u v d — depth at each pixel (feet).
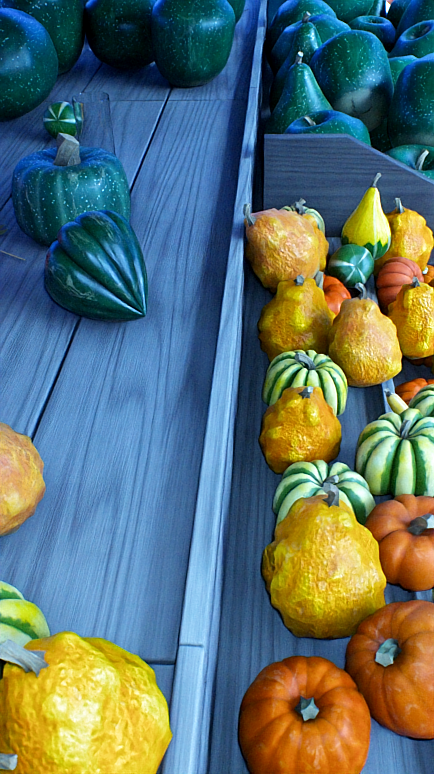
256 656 2.021
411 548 2.007
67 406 2.335
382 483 2.308
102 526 1.939
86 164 3.050
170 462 2.119
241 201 3.323
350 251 3.337
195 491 2.026
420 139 4.201
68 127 4.103
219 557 1.980
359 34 4.498
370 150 3.641
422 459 2.265
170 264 3.038
